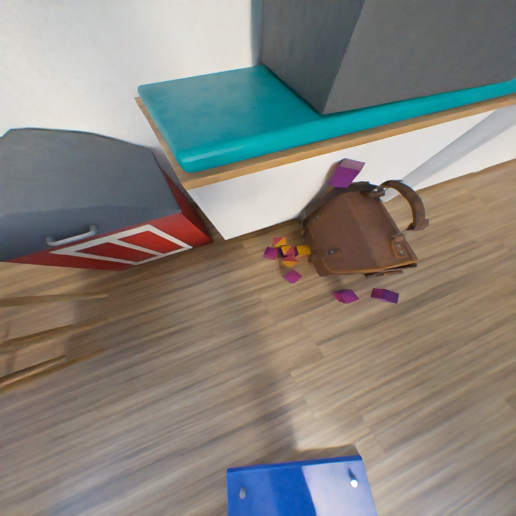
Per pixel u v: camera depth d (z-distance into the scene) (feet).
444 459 1.327
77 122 1.140
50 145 1.010
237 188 1.032
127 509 1.230
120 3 0.758
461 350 1.640
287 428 1.410
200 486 1.275
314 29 0.589
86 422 1.434
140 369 1.591
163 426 1.420
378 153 1.223
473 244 2.126
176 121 0.752
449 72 0.706
